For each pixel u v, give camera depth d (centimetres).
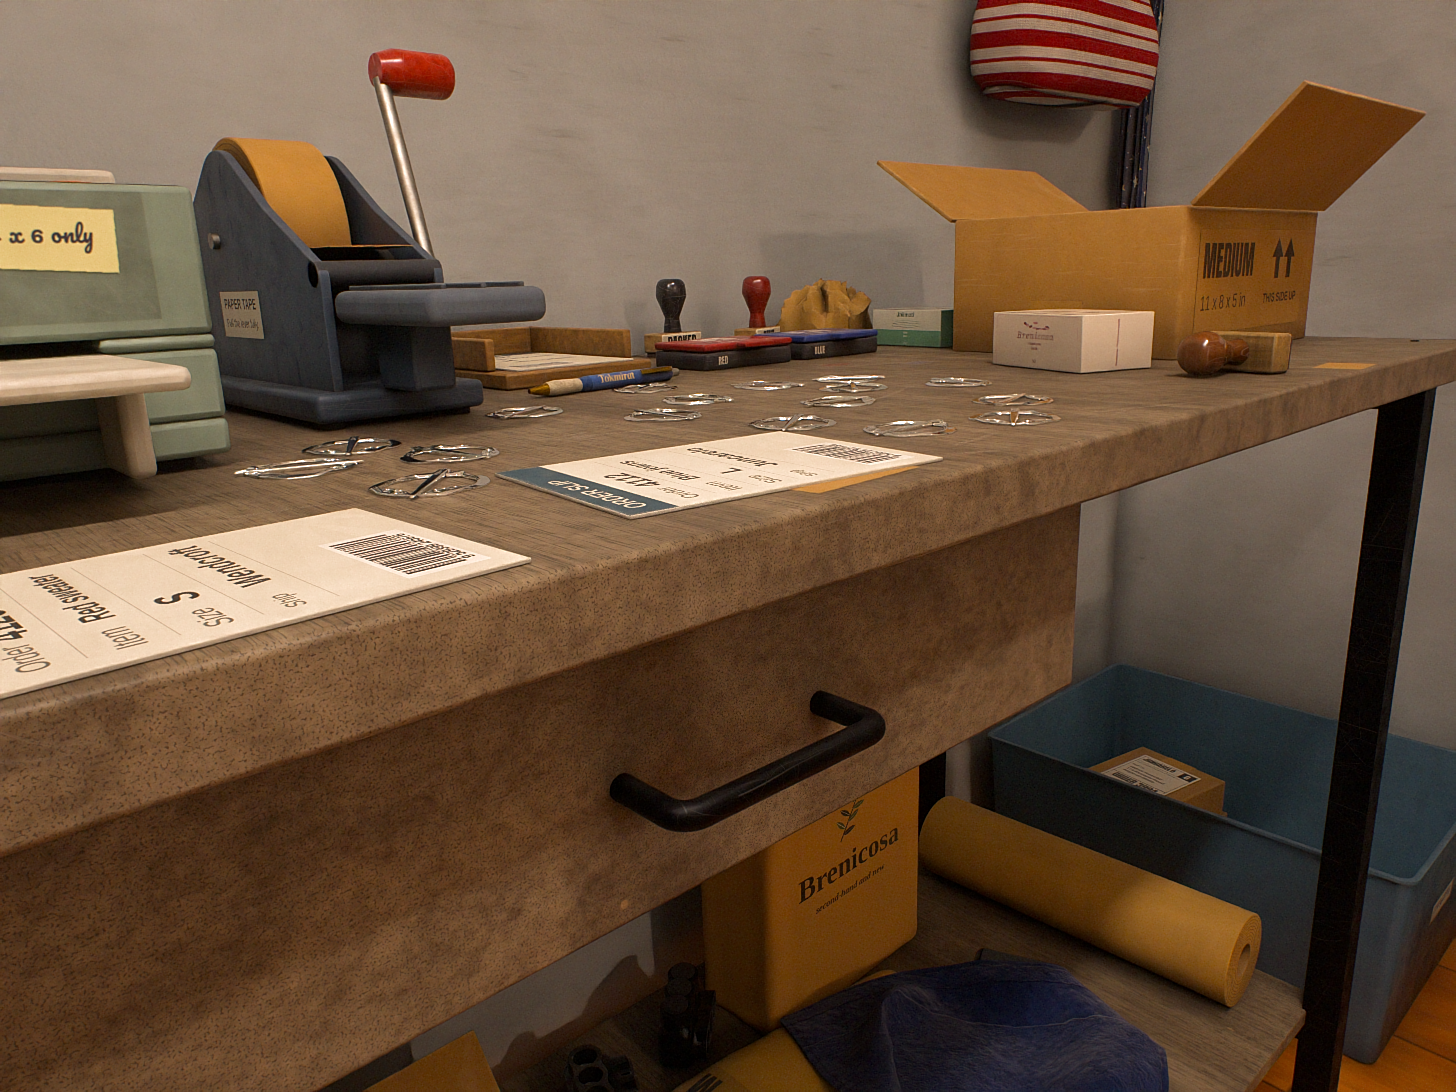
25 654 22.3
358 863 28.4
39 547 32.4
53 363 37.6
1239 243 84.5
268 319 61.4
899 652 43.9
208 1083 26.6
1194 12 156.2
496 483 40.3
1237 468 164.8
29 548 32.3
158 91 72.8
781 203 114.9
